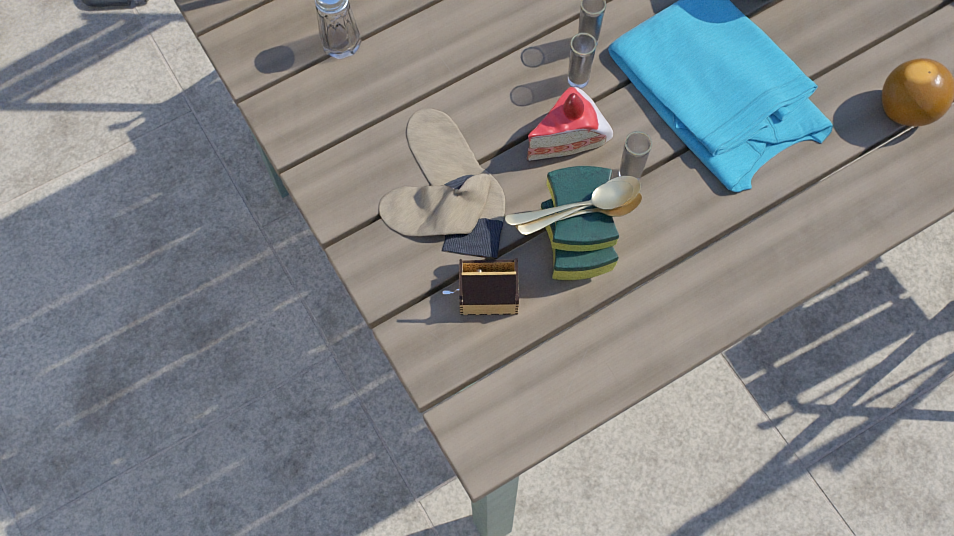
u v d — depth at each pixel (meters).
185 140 2.068
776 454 1.805
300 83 1.247
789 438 1.816
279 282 1.947
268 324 1.915
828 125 1.197
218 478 1.807
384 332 1.123
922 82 1.145
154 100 2.105
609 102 1.229
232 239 1.983
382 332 1.123
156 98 2.107
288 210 2.004
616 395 1.092
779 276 1.140
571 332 1.119
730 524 1.761
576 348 1.112
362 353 1.890
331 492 1.794
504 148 1.216
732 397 1.846
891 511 1.765
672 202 1.177
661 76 1.218
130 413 1.855
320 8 1.184
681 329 1.118
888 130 1.207
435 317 1.129
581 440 1.821
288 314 1.922
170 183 2.031
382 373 1.874
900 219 1.164
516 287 1.101
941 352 1.871
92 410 1.858
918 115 1.159
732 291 1.134
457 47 1.263
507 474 1.062
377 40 1.269
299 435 1.834
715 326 1.119
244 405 1.859
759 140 1.193
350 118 1.227
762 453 1.806
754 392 1.849
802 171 1.189
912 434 1.815
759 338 1.887
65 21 2.182
